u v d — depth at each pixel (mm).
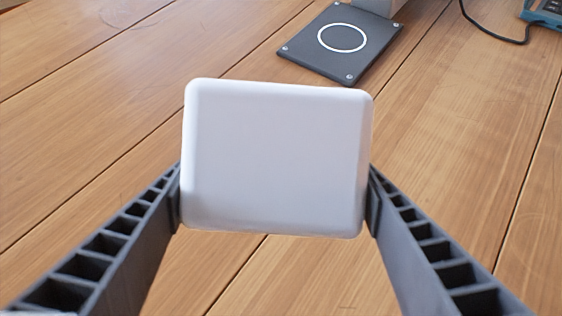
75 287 87
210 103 134
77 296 88
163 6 594
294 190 137
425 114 450
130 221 114
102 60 506
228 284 321
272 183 137
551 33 560
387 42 527
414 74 496
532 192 382
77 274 98
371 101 138
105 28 553
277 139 136
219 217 137
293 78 488
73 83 476
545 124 443
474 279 96
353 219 138
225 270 326
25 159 399
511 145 421
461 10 567
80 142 415
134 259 103
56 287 89
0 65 497
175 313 303
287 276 324
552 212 367
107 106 451
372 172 150
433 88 479
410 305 103
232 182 136
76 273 98
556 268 332
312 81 485
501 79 492
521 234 352
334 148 137
